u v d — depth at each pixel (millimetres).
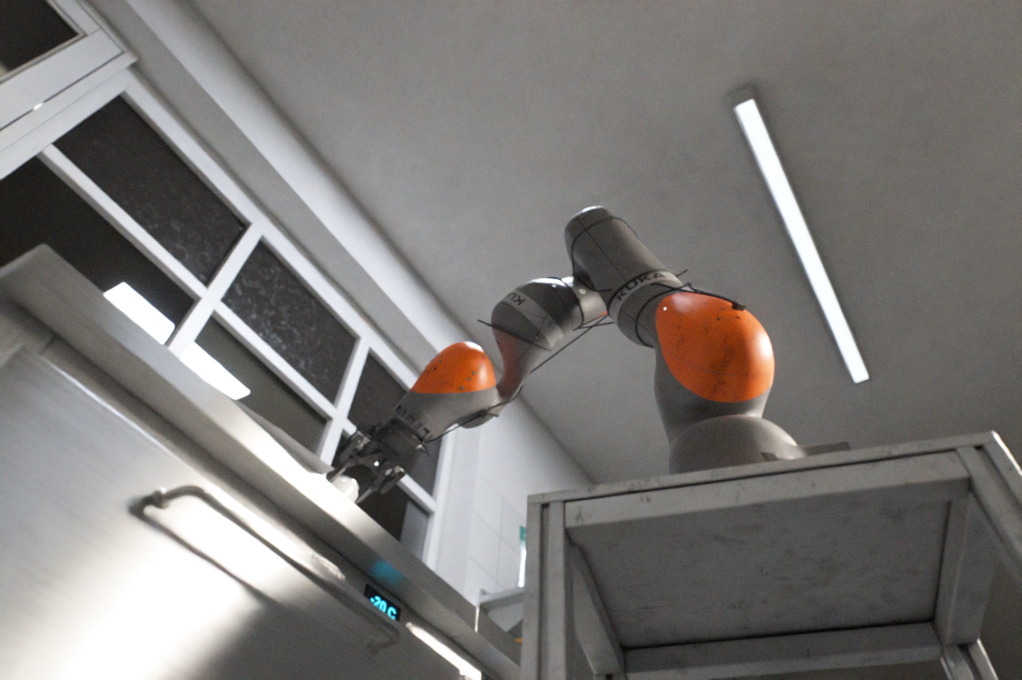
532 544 767
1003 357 3210
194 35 2307
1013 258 2880
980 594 832
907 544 836
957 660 892
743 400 1091
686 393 1103
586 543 793
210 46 2361
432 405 1364
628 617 960
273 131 2489
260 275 2366
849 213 2776
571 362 3316
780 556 859
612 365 3319
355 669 785
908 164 2639
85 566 574
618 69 2453
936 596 903
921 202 2736
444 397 1365
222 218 2314
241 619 683
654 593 921
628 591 920
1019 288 2972
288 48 2445
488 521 2704
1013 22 2316
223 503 660
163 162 2178
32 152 1748
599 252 1345
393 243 2933
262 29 2408
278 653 704
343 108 2574
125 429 656
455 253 2954
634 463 3752
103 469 621
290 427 2207
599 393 3436
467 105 2552
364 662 801
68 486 588
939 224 2793
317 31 2406
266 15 2378
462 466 2854
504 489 2925
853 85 2462
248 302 2260
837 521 812
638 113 2550
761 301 3058
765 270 2956
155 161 2149
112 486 622
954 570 814
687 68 2443
